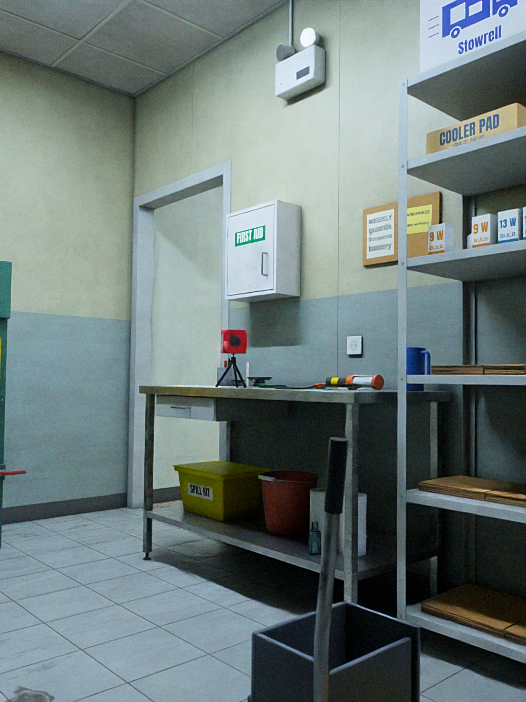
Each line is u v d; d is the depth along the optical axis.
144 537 3.128
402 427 2.161
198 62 3.938
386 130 2.829
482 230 2.034
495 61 2.016
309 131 3.191
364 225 2.884
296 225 3.187
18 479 3.897
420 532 2.623
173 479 4.654
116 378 4.361
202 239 4.879
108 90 4.367
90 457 4.219
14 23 3.580
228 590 2.689
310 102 3.193
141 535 3.608
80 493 4.166
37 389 3.989
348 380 2.537
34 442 3.969
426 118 2.674
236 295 3.307
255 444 3.411
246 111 3.570
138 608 2.467
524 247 1.866
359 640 1.225
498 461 2.381
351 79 2.994
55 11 3.458
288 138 3.304
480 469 2.434
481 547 2.419
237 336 2.733
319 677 0.953
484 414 2.430
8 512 3.849
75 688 1.827
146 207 4.446
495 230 2.034
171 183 4.107
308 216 3.174
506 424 2.363
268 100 3.433
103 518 4.031
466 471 2.464
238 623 2.328
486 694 1.821
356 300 2.923
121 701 1.757
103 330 4.303
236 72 3.650
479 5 2.069
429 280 2.634
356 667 1.028
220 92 3.757
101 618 2.360
